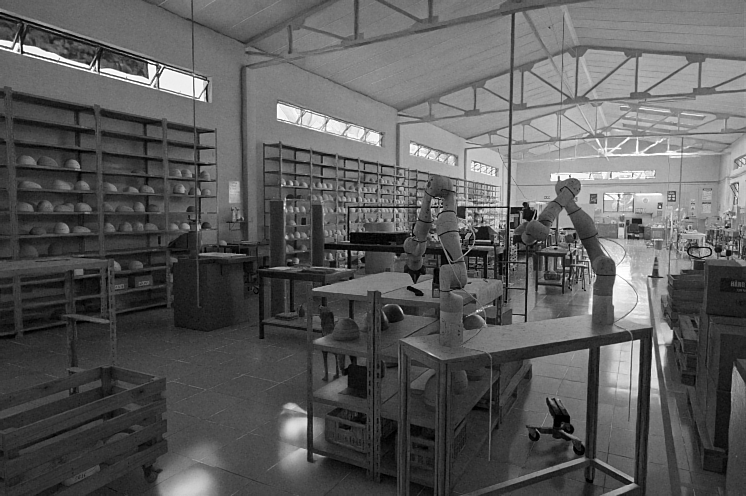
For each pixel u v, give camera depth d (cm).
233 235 911.9
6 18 590.0
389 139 1497.9
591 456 264.1
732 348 274.2
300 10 863.2
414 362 250.6
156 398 264.3
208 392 395.5
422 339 208.4
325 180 1200.9
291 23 889.2
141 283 710.1
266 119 1003.9
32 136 619.2
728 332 277.8
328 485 262.2
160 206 789.0
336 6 872.7
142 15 748.0
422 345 199.0
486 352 188.3
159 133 782.3
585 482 266.5
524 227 242.1
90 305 693.3
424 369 332.0
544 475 249.2
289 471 276.1
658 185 2702.1
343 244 816.0
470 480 267.8
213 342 545.7
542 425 337.5
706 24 987.1
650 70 1378.3
